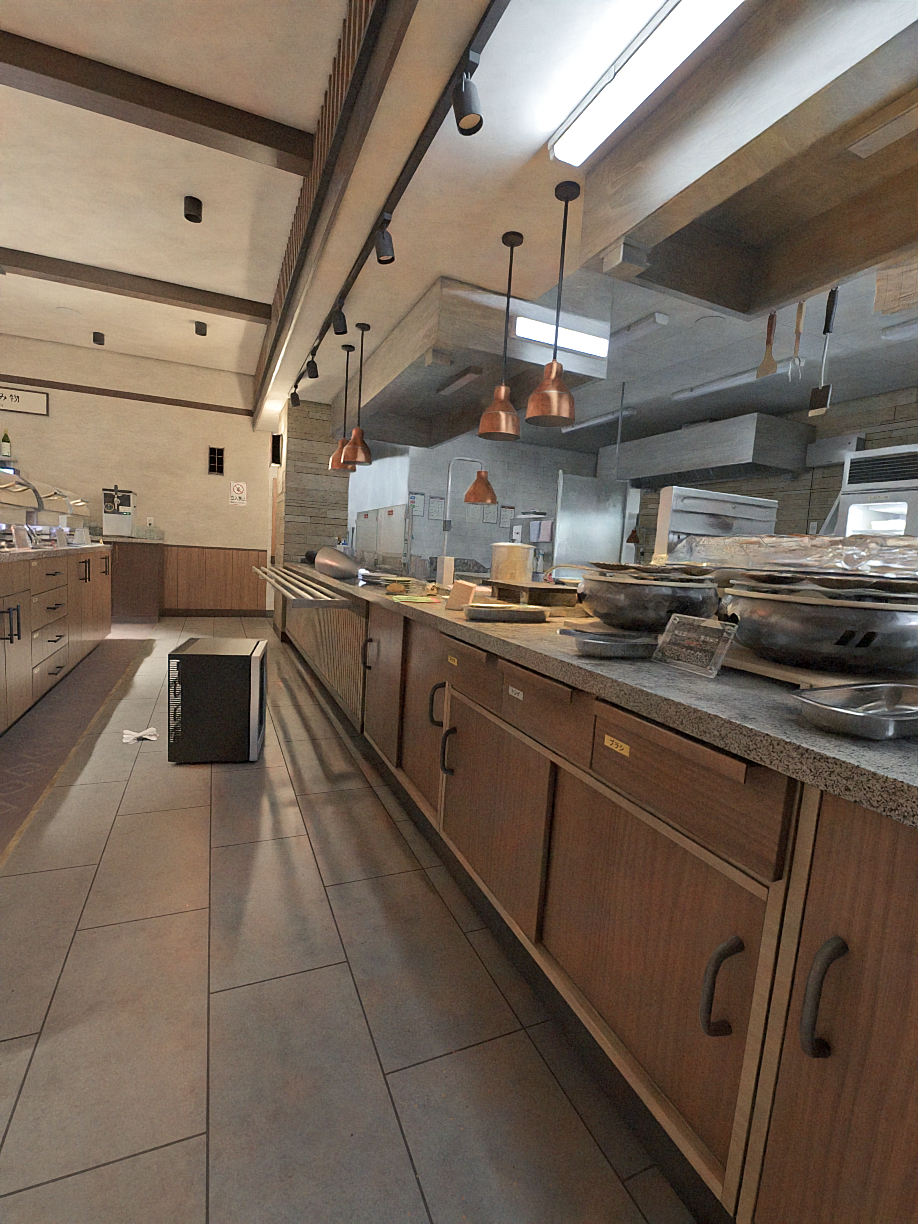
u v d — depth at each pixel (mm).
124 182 2990
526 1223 782
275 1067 998
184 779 2166
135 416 6028
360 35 1760
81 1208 762
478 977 1246
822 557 1263
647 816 876
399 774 2046
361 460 3272
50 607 2847
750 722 673
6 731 2522
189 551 6417
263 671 2670
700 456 5624
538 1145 890
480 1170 848
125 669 3835
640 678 893
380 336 3409
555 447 8180
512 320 2750
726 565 1396
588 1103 966
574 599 1859
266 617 6856
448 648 1579
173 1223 754
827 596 910
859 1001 584
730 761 675
